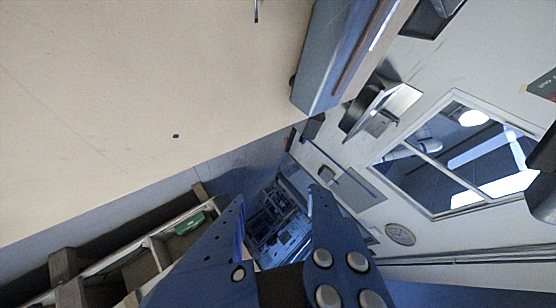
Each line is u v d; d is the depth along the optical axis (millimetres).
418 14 530
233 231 67
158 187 1342
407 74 1108
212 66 138
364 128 1490
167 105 135
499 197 1055
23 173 104
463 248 1331
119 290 1388
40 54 78
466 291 2574
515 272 1144
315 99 199
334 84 196
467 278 1415
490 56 829
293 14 155
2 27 68
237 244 69
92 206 153
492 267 1236
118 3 83
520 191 975
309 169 2481
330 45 155
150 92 120
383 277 2293
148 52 104
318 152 2152
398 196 1555
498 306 2148
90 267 1148
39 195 118
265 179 3199
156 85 120
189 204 1880
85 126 108
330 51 158
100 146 123
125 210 1274
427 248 1576
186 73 128
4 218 114
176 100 137
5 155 93
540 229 964
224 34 126
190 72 129
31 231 132
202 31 115
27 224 126
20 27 70
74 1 74
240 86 172
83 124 107
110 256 1111
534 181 129
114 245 1483
